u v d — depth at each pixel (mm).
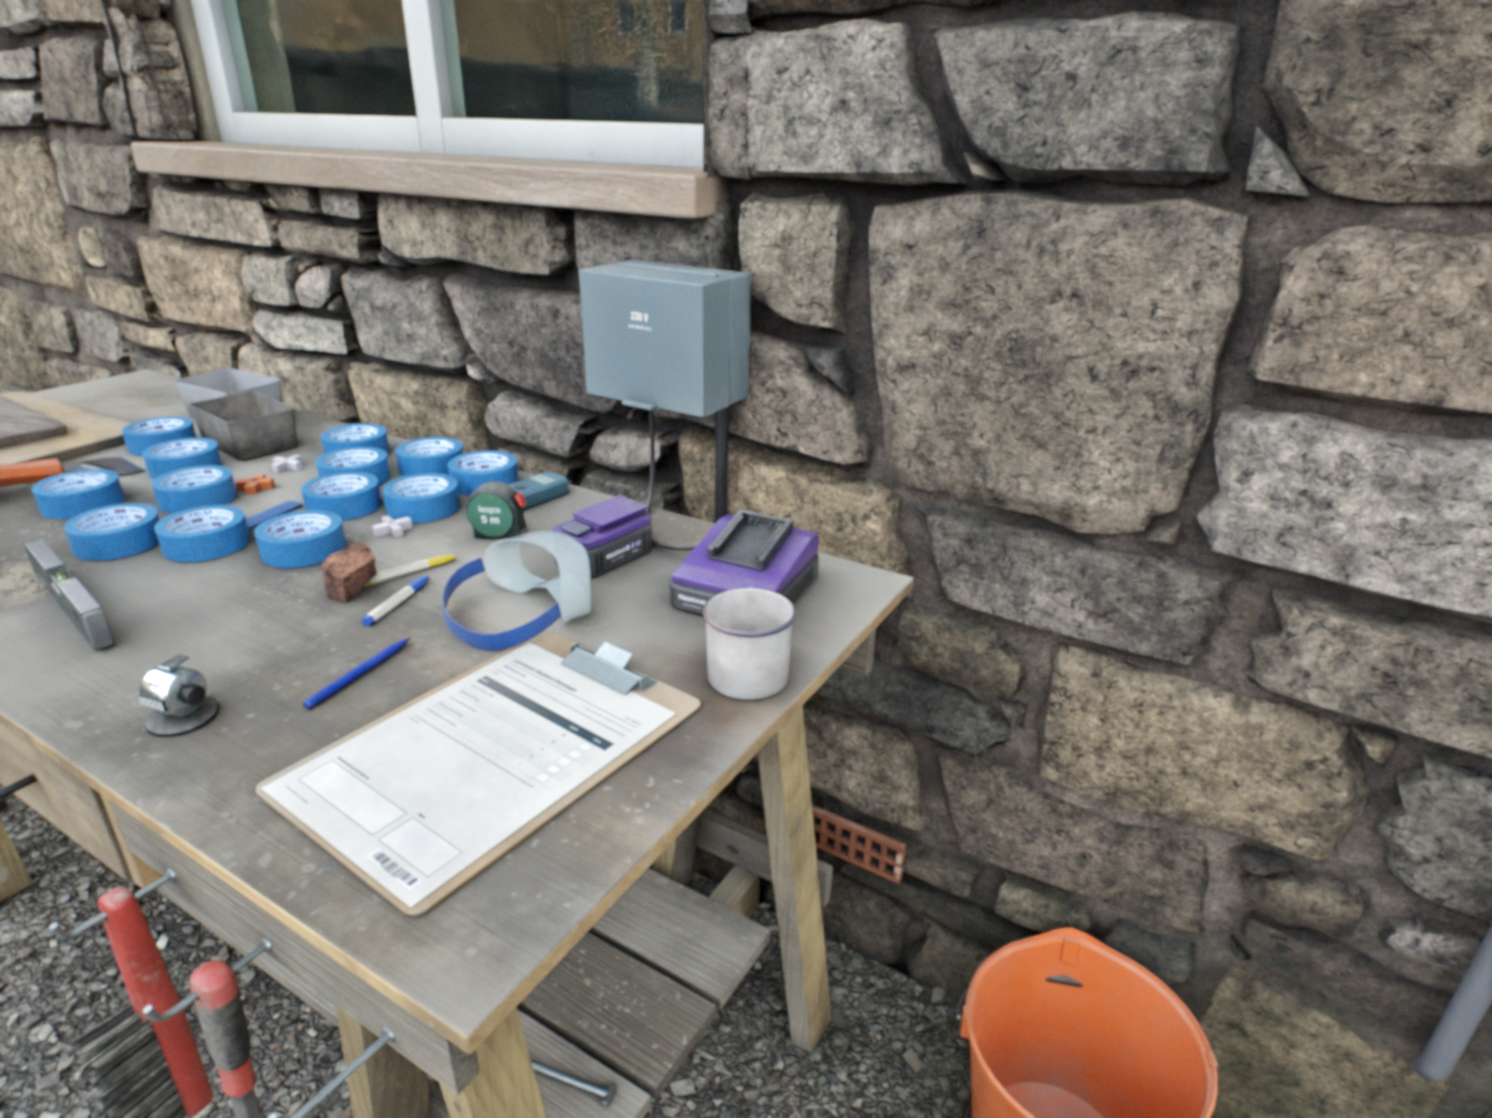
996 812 1329
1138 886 1251
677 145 1334
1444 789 990
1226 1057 1276
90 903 1650
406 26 1519
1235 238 914
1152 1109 1229
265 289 1781
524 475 1435
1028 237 1005
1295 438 936
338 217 1656
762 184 1188
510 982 601
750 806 1616
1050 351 1034
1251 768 1098
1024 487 1109
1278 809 1100
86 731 833
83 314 2238
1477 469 864
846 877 1577
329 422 1659
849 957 1572
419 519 1259
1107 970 1274
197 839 713
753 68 1096
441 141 1573
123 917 755
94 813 842
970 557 1198
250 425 1454
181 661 835
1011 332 1048
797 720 1228
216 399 1549
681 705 878
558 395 1485
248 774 783
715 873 1720
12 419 1525
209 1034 702
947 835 1416
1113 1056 1293
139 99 1770
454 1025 572
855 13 1031
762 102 1104
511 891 671
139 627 1000
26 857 1745
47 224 2156
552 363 1461
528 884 677
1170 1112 1186
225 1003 693
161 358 2121
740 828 1417
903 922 1515
